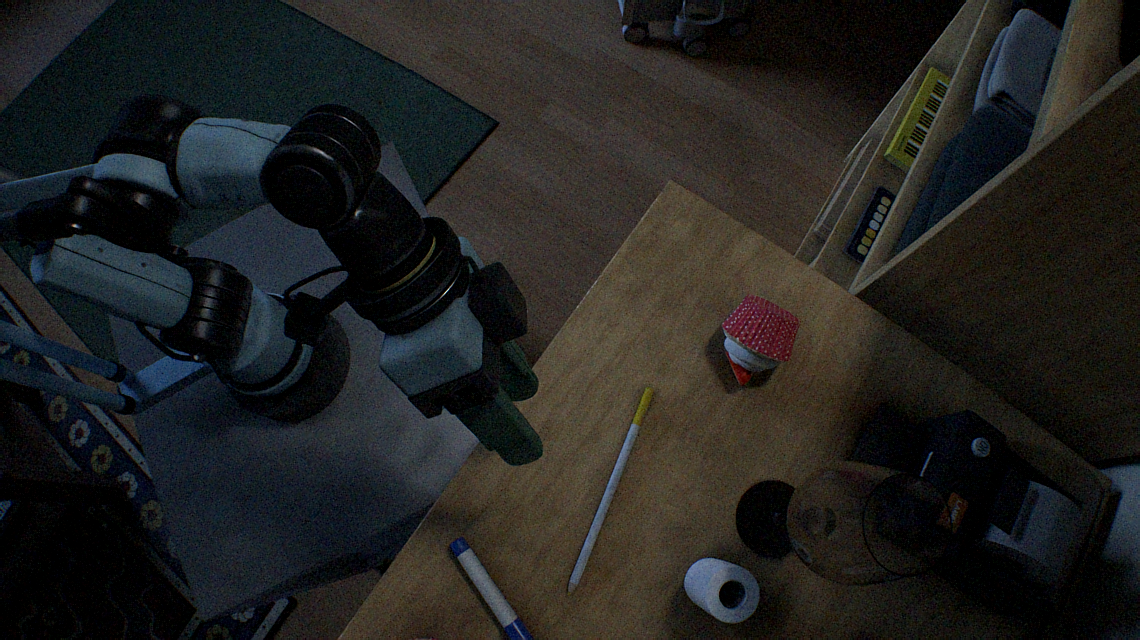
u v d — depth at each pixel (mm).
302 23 1771
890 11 1897
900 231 700
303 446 700
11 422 1223
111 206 224
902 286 572
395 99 1685
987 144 612
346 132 260
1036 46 722
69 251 386
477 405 340
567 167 1640
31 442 1212
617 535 509
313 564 659
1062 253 406
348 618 1275
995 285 484
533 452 383
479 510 510
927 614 494
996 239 442
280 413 666
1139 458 541
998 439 463
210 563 651
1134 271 369
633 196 1620
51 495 1087
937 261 510
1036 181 373
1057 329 472
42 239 223
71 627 1208
